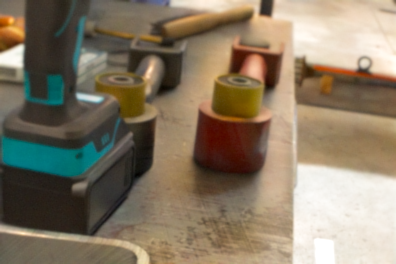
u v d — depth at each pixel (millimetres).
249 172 681
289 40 1163
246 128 655
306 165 3080
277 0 6350
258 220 601
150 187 637
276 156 724
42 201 537
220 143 664
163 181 650
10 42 945
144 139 643
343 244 2507
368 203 2814
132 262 464
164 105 826
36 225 548
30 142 514
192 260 537
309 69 3275
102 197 554
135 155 644
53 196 532
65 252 472
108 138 559
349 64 4630
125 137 595
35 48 482
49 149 512
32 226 550
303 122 3550
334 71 3507
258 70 853
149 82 775
